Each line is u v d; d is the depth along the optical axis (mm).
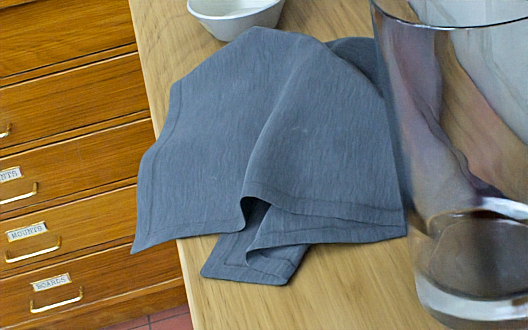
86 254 1814
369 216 414
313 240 403
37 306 1856
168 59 601
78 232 1771
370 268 392
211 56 540
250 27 585
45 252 1734
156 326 1941
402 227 409
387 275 386
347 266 396
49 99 1591
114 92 1611
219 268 408
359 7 611
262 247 404
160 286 1898
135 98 1627
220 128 489
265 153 436
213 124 496
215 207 448
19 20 1495
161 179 470
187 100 533
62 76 1571
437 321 359
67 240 1776
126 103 1629
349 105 454
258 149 439
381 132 437
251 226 431
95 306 1891
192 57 596
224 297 395
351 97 457
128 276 1863
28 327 1883
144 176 475
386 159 430
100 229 1778
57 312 1881
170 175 470
